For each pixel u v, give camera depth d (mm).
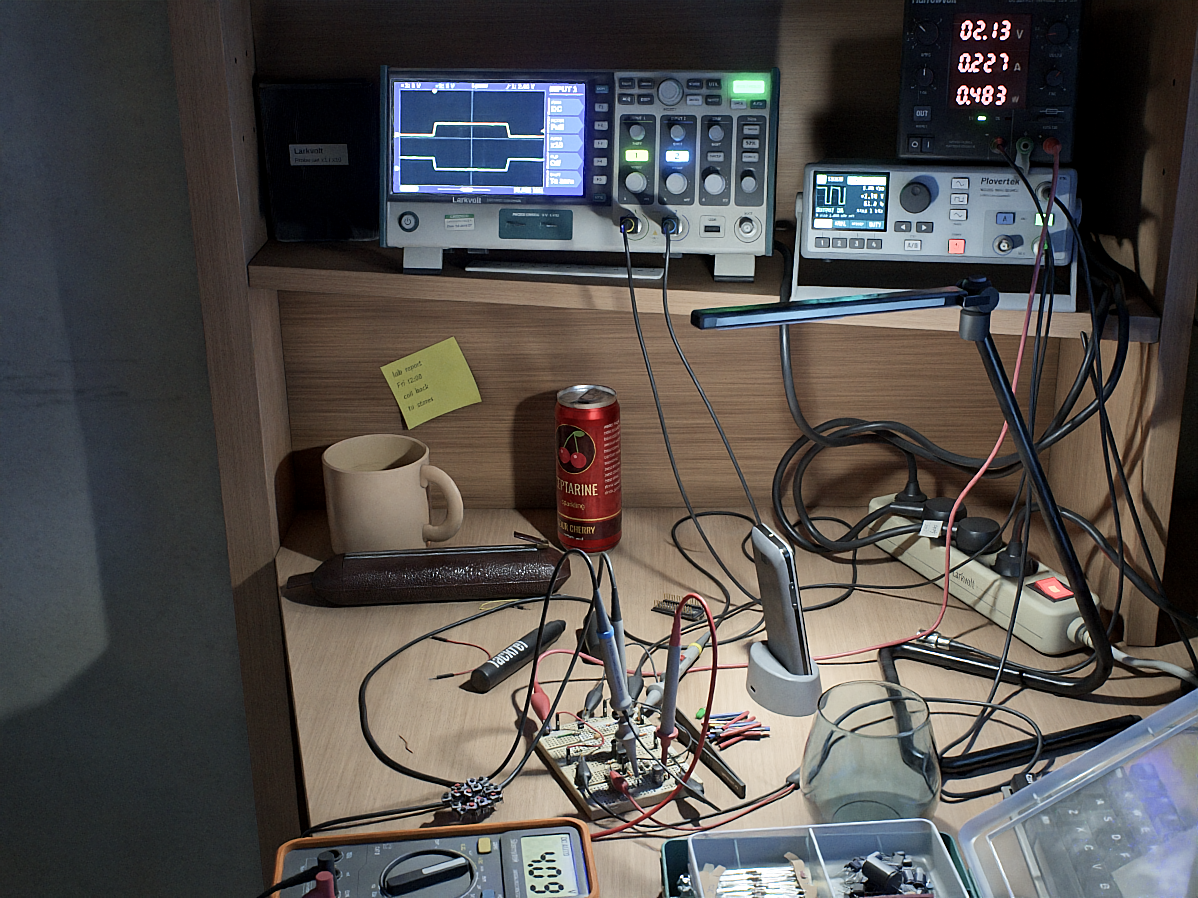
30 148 1491
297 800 1590
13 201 1509
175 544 1631
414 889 977
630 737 1101
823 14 1412
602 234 1315
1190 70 1152
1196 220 1187
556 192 1318
